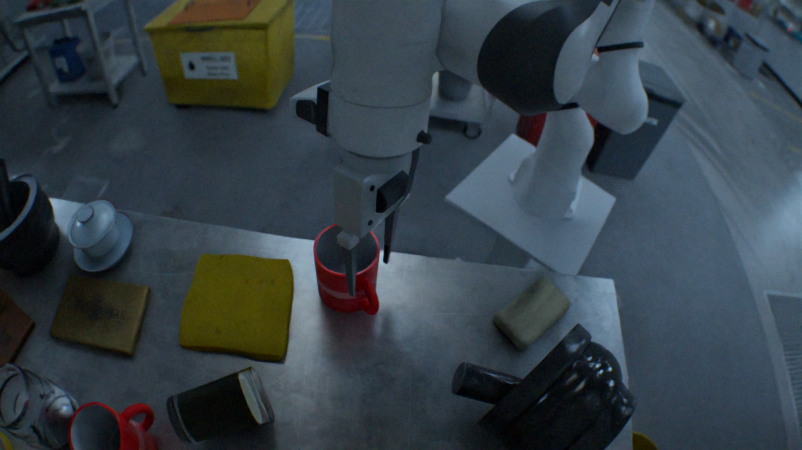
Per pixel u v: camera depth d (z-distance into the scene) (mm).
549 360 365
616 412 341
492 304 582
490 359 529
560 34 260
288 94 2363
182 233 609
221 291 541
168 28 1754
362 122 328
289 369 497
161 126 2126
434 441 455
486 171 1008
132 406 364
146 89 2366
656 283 1731
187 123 2150
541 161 851
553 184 861
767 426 1229
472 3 295
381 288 584
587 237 907
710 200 2182
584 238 904
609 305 593
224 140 2074
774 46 4575
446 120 2315
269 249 607
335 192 393
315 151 2064
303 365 503
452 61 332
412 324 554
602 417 338
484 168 1015
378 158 363
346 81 315
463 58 316
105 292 511
